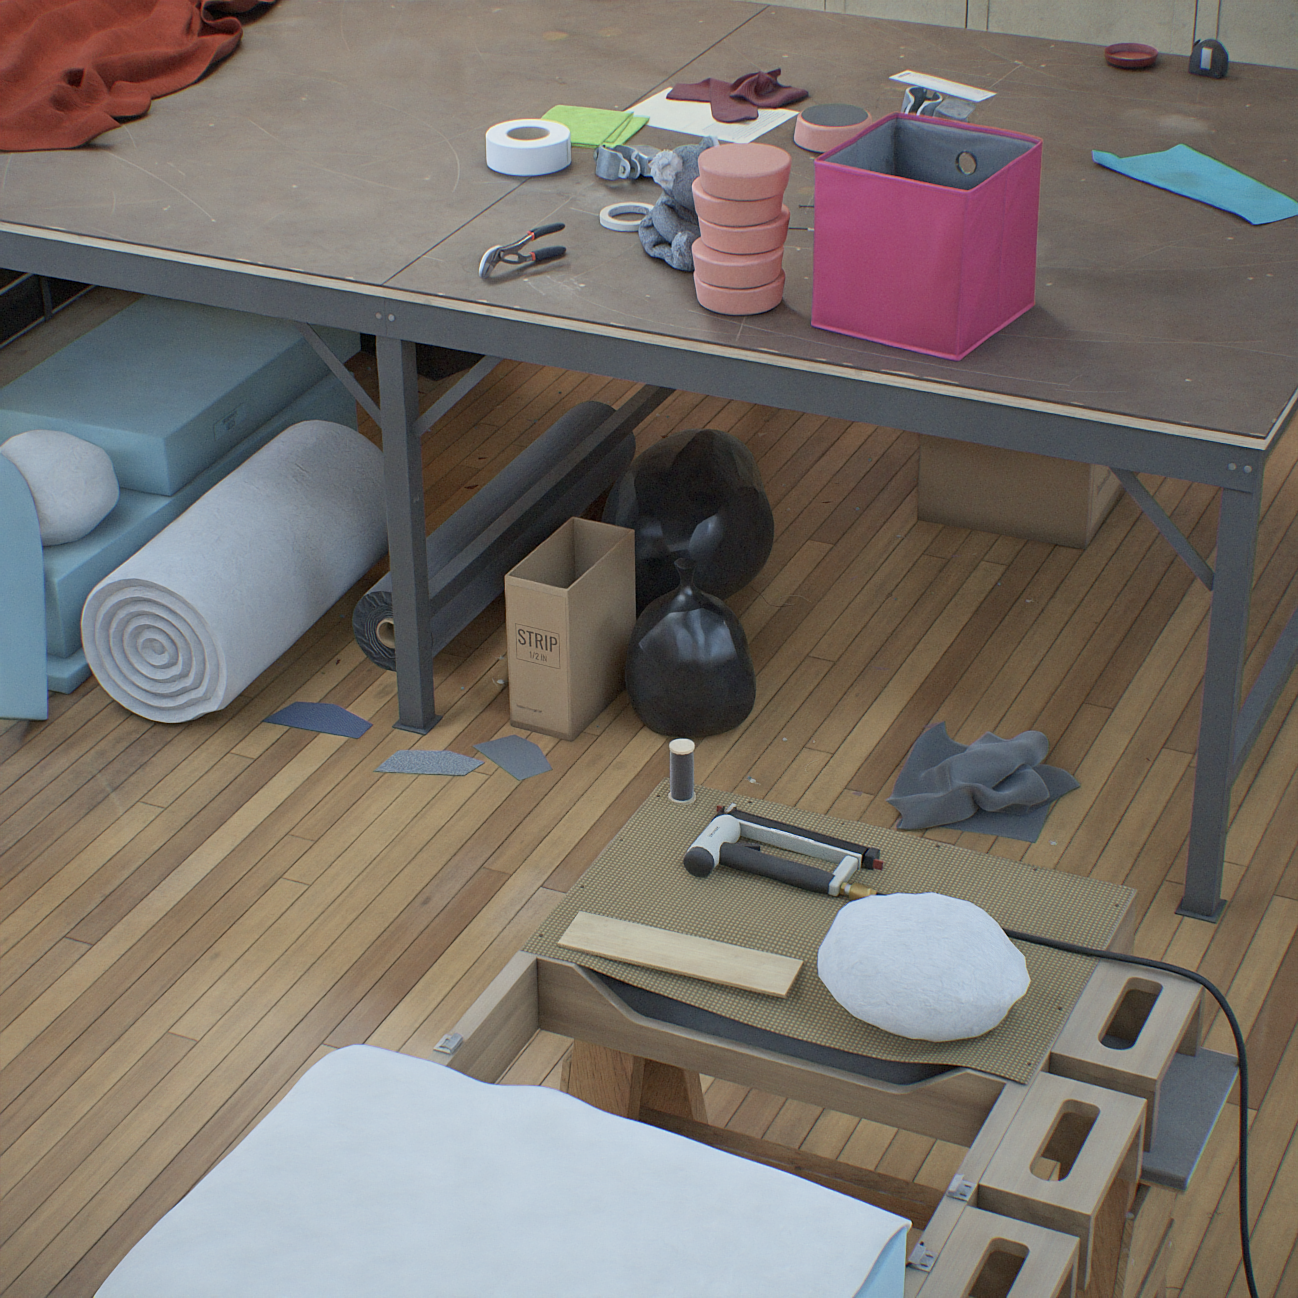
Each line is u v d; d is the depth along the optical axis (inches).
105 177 208.01
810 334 181.31
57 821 196.59
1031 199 180.32
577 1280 112.80
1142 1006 140.13
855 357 178.09
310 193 204.55
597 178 206.35
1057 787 197.35
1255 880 188.28
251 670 206.11
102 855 192.83
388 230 198.04
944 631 217.92
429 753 203.46
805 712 207.79
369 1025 175.99
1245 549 171.59
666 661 200.76
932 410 176.29
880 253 177.05
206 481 225.13
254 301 194.98
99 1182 163.51
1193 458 170.19
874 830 150.00
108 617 204.90
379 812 196.97
